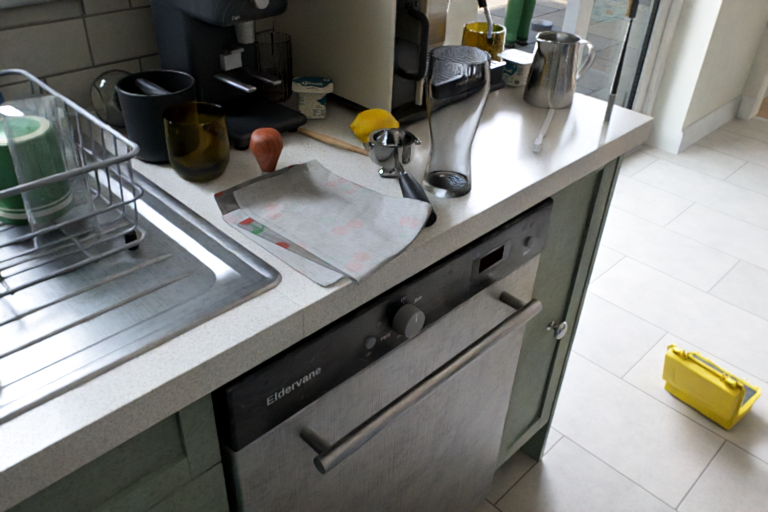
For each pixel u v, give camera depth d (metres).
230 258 0.707
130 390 0.547
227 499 0.780
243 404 0.674
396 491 1.052
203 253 0.716
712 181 2.930
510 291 1.037
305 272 0.691
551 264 1.162
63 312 0.632
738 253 2.445
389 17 0.918
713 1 2.787
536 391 1.402
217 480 0.723
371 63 0.979
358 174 0.886
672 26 2.906
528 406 1.407
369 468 0.949
